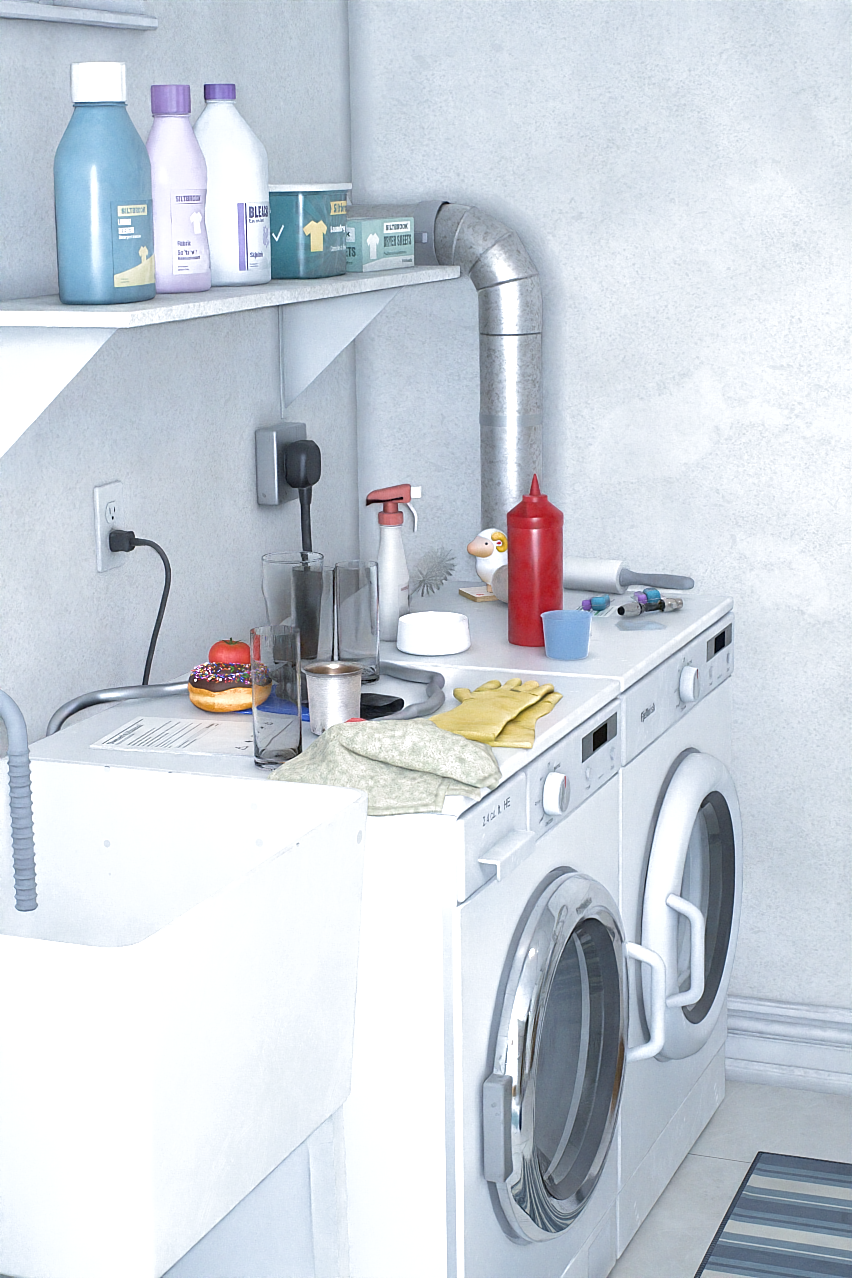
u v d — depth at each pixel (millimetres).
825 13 3474
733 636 3570
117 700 2909
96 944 2620
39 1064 2038
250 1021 2225
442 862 2492
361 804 2429
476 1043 2577
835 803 3716
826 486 3618
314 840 2320
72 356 2713
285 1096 2331
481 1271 2644
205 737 2732
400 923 2526
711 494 3689
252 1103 2254
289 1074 2333
